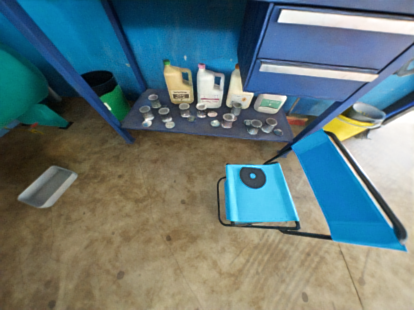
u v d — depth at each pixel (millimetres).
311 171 393
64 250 599
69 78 521
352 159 296
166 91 1102
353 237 272
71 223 666
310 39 342
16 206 702
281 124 902
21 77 760
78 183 794
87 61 980
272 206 462
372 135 1122
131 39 828
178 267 581
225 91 1122
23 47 919
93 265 572
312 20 290
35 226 651
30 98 836
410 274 577
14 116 796
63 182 790
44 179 779
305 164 416
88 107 1231
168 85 856
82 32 811
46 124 1043
